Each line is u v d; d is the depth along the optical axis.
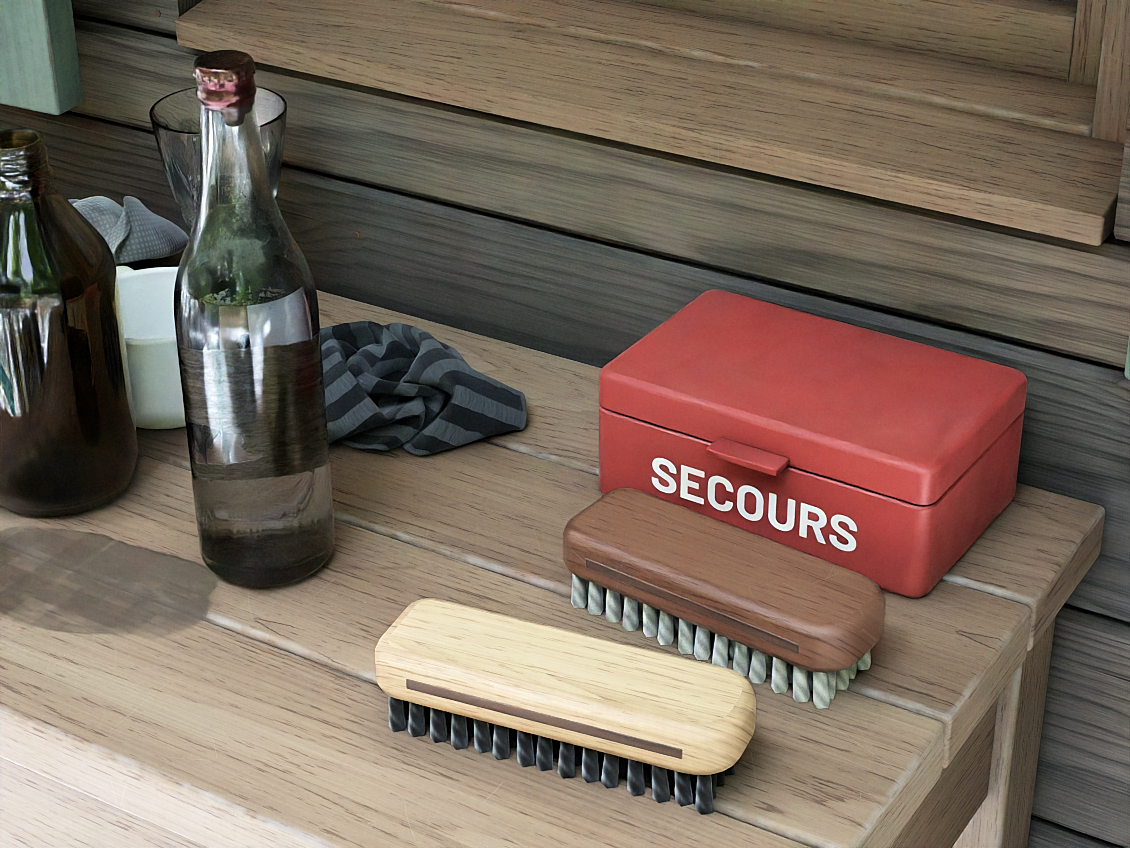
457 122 1.276
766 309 1.175
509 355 1.295
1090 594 1.187
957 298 1.150
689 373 1.112
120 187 1.453
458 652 0.953
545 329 1.310
